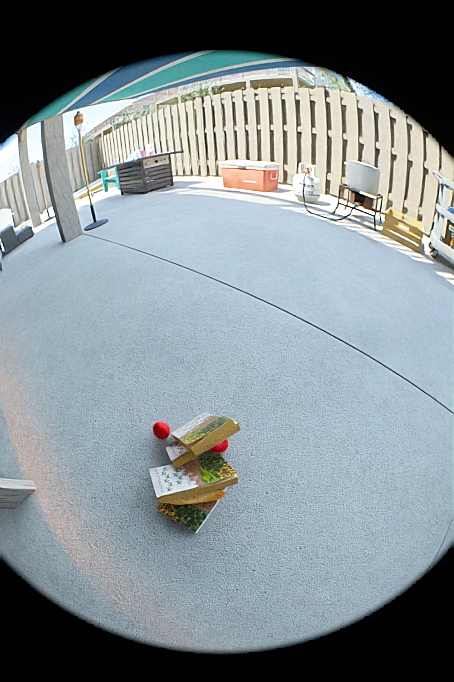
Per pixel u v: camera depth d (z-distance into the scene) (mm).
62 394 734
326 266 1199
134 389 744
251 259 1250
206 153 3362
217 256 1289
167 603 312
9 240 2280
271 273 1147
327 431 616
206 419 595
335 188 2471
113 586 328
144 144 3898
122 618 250
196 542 441
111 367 807
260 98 1955
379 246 1461
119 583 339
